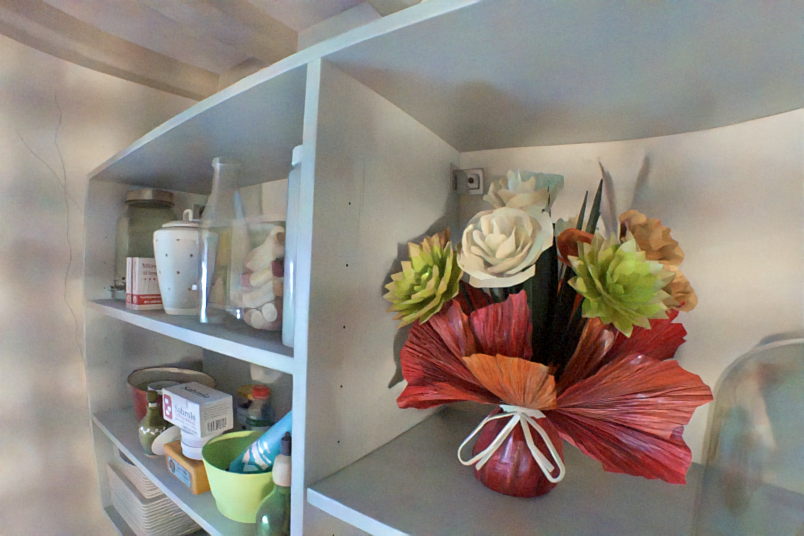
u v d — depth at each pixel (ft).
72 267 2.927
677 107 1.138
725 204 1.263
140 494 2.621
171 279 2.118
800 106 1.143
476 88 1.234
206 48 2.974
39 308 2.740
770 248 1.200
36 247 2.675
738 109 1.142
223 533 1.658
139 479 2.606
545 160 1.720
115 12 2.399
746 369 1.249
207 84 3.419
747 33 0.831
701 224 1.311
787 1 0.762
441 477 1.330
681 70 0.950
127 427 2.738
